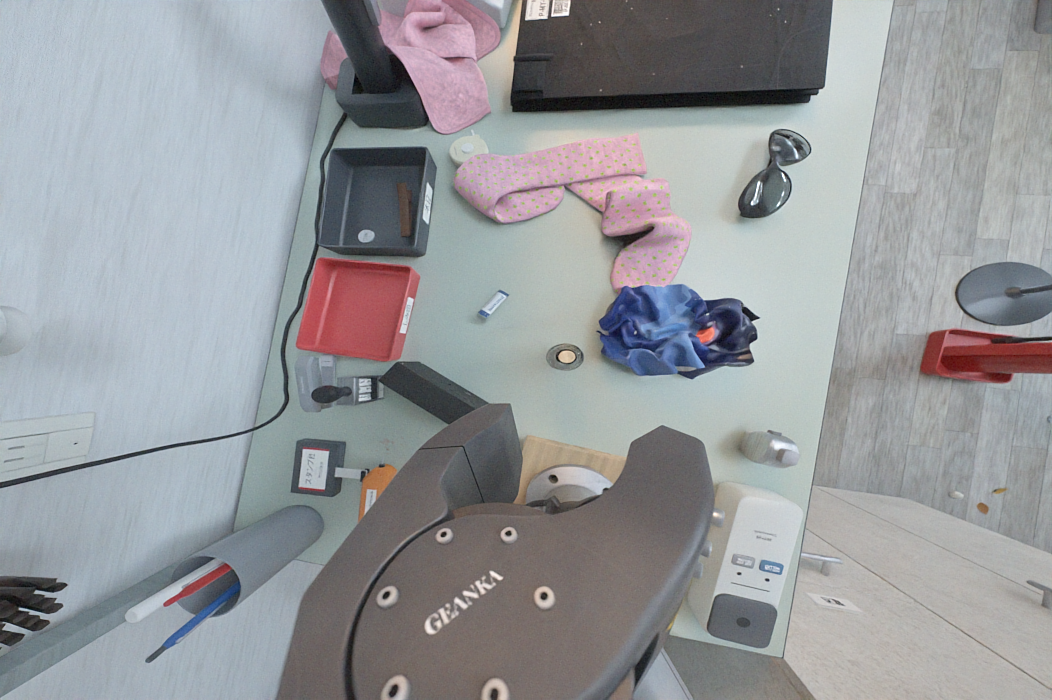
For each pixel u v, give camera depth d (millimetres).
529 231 374
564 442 358
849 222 333
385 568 67
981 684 350
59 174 226
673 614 73
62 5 215
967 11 1067
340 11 279
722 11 330
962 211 1043
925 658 377
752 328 316
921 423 1031
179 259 305
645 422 349
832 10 344
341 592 61
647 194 324
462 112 386
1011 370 882
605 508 75
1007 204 1029
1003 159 1036
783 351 335
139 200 270
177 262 304
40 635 249
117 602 284
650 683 150
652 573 59
